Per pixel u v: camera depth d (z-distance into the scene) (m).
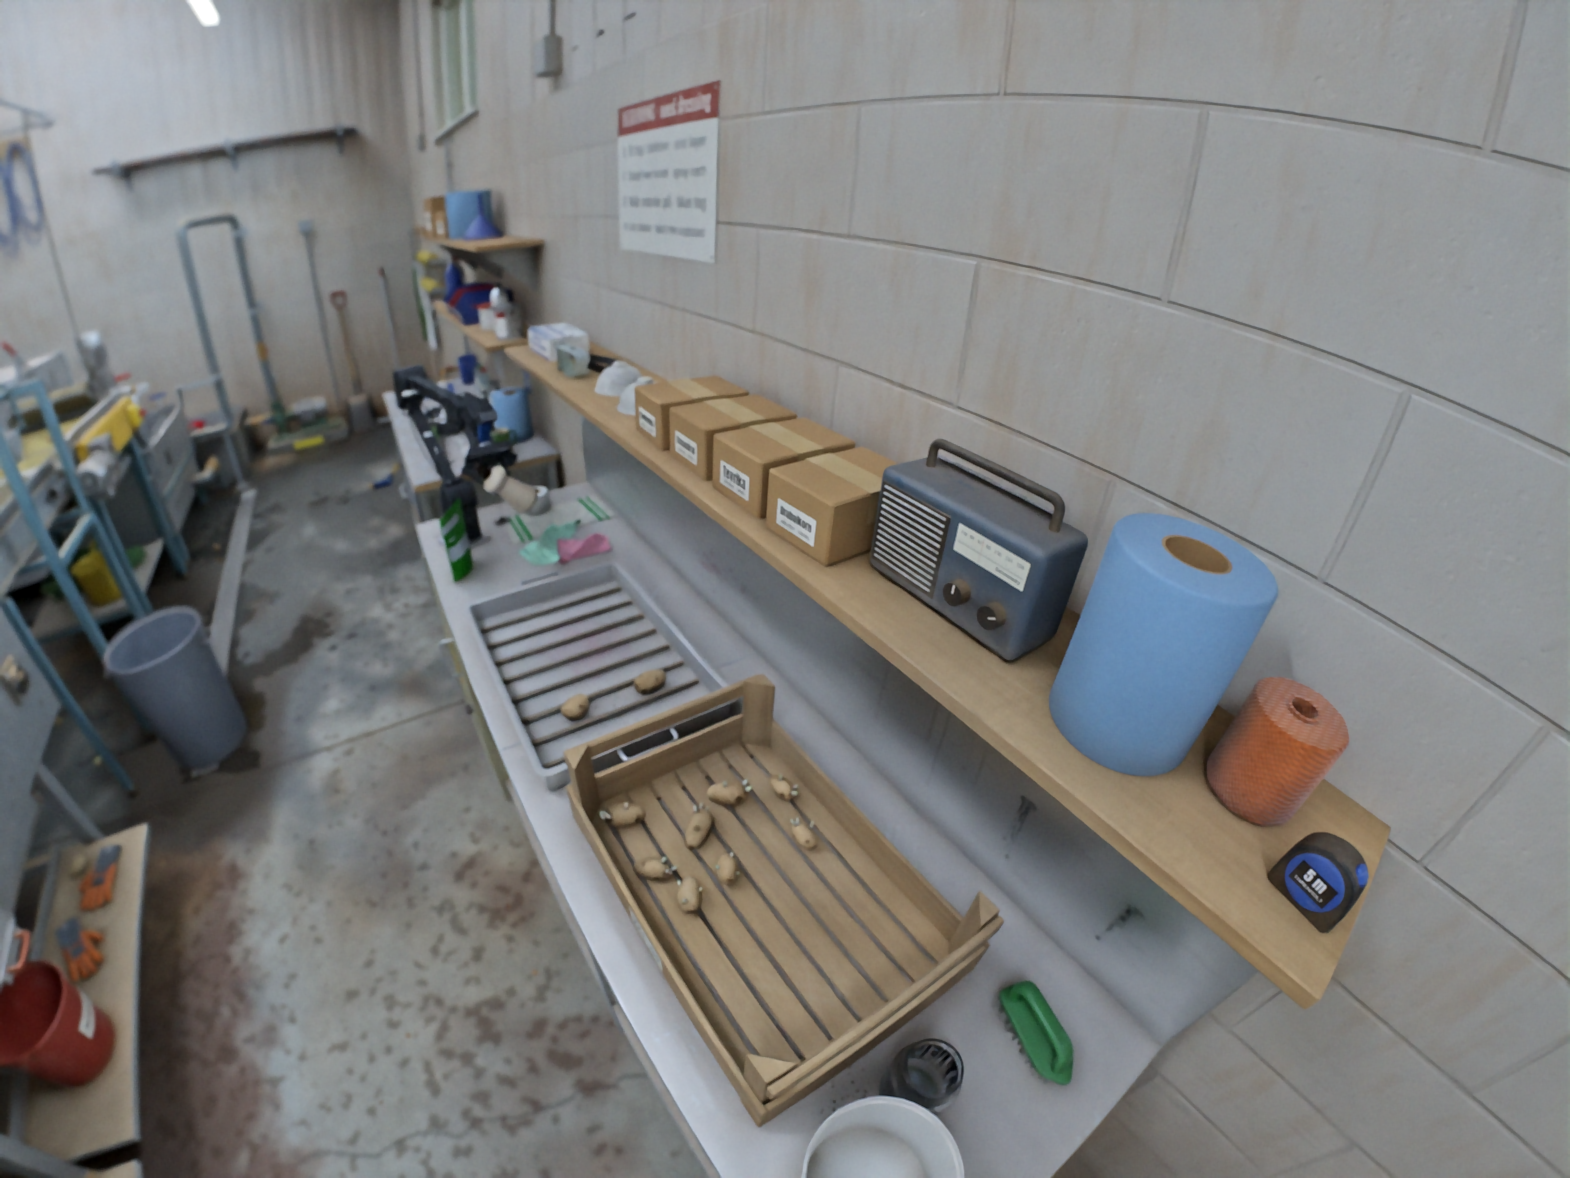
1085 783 0.532
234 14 3.125
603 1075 1.422
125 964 1.198
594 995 1.606
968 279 0.743
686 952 0.890
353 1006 1.473
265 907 1.671
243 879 1.736
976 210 0.695
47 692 1.443
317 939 1.620
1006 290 0.703
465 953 1.665
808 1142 0.669
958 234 0.730
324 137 4.026
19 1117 0.790
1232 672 0.470
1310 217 0.403
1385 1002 0.478
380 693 2.542
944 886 0.996
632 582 1.603
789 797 1.103
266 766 2.144
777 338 1.113
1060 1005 0.815
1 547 1.458
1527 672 0.342
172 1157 1.011
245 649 2.705
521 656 1.420
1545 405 0.293
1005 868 0.964
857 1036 0.648
